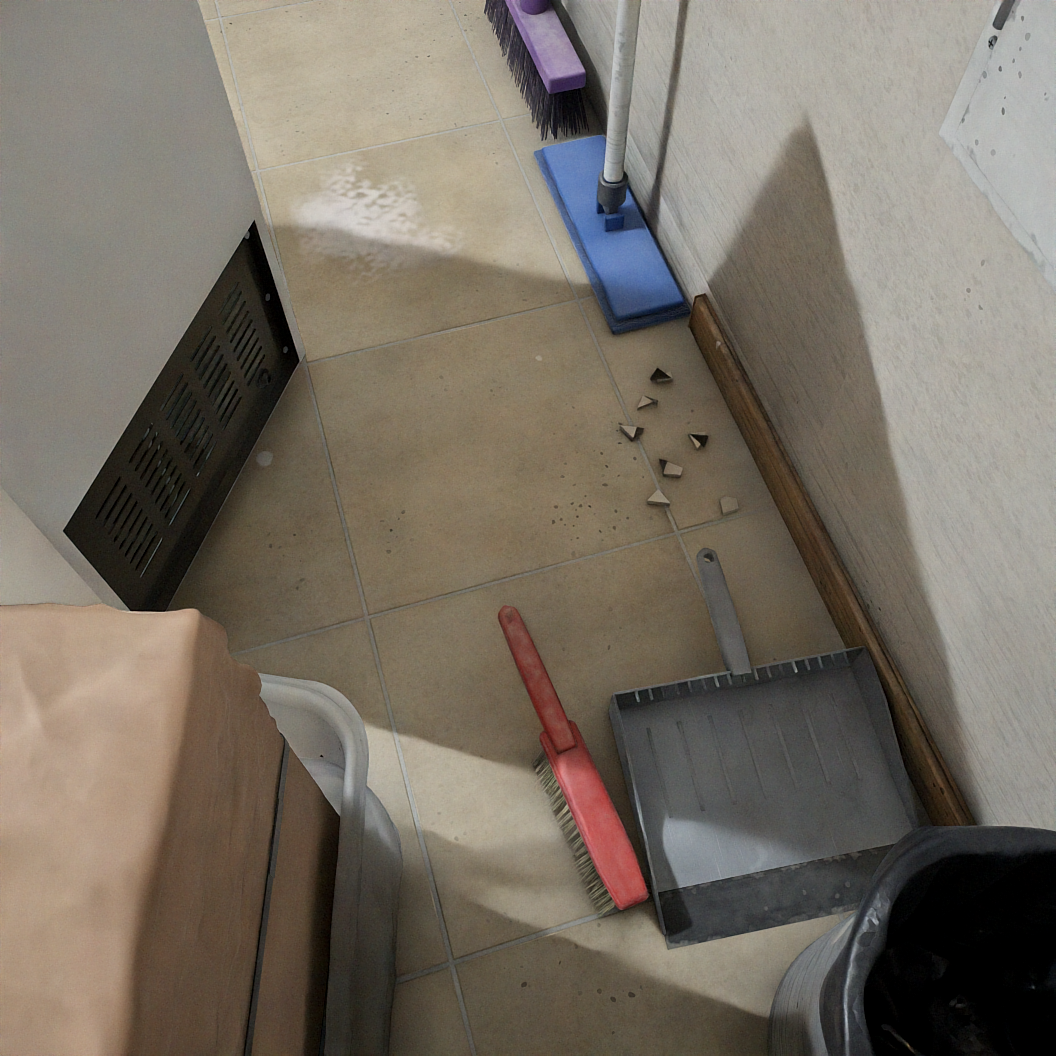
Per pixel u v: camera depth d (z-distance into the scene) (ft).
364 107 4.537
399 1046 2.708
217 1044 1.468
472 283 4.025
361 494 3.548
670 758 3.074
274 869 1.787
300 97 4.572
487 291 4.005
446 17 4.848
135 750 1.270
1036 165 1.878
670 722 3.130
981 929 2.415
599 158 4.269
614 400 3.743
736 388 3.586
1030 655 2.362
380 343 3.878
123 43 2.296
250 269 3.257
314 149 4.405
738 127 3.137
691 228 3.734
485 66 4.671
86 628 1.367
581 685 3.202
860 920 1.934
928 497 2.618
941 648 2.753
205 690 1.357
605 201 3.947
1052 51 1.769
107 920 1.174
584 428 3.682
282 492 3.554
